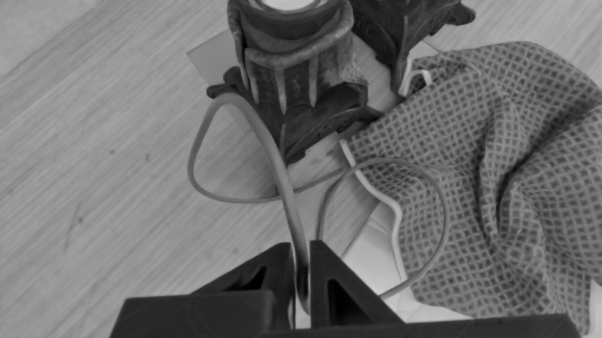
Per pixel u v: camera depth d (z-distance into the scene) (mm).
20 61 356
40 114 336
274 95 250
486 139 302
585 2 371
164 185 316
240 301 78
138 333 74
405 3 299
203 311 77
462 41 358
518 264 269
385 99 339
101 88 343
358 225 306
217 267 296
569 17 366
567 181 271
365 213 309
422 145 318
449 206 304
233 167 321
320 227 301
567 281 289
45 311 286
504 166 302
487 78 308
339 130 326
